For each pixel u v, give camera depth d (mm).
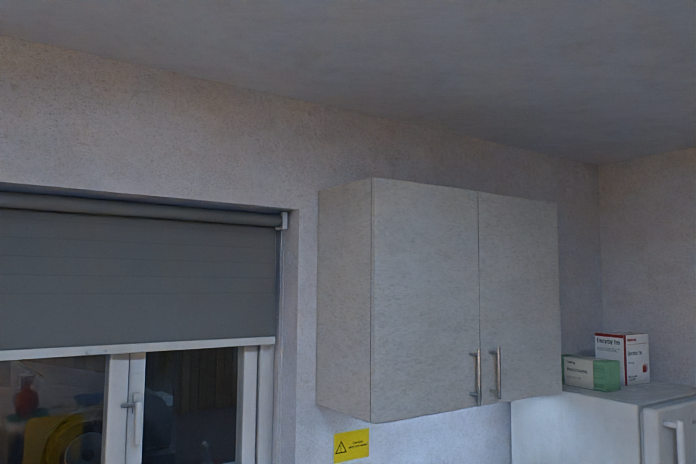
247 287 1839
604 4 1231
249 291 1842
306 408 1820
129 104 1572
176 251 1718
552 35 1387
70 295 1540
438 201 1766
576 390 2096
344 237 1746
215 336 1765
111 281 1604
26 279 1485
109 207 1577
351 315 1688
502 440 2330
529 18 1299
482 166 2381
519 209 1987
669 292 2542
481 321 1837
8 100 1405
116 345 1591
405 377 1640
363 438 1934
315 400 1837
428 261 1724
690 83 1708
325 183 1924
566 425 2064
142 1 1235
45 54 1460
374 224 1619
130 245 1643
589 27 1342
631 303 2687
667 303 2547
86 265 1571
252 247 1864
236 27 1357
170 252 1708
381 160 2071
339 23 1332
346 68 1611
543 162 2621
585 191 2797
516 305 1941
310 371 1838
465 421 2218
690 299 2465
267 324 1869
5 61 1408
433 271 1733
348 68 1611
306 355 1834
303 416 1812
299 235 1852
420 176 2175
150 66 1608
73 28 1370
